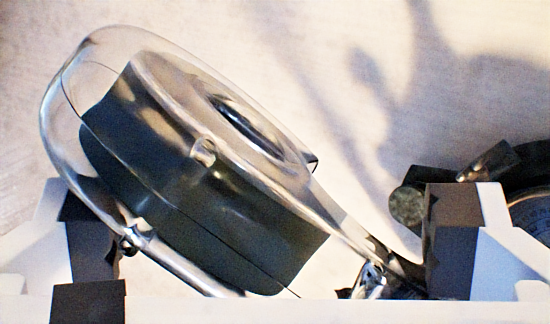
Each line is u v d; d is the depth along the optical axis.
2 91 0.408
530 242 0.202
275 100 0.361
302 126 0.360
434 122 0.340
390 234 0.356
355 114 0.351
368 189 0.355
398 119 0.345
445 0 0.329
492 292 0.208
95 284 0.178
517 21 0.322
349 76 0.348
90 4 0.382
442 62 0.334
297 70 0.355
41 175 0.410
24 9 0.394
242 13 0.358
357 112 0.350
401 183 0.350
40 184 0.411
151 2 0.372
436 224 0.207
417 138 0.344
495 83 0.329
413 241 0.353
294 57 0.355
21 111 0.406
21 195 0.416
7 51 0.402
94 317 0.168
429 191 0.217
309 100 0.356
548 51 0.320
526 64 0.324
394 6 0.336
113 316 0.168
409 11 0.335
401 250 0.356
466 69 0.332
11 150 0.413
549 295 0.188
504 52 0.326
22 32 0.397
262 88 0.362
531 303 0.176
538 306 0.175
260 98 0.363
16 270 0.199
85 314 0.169
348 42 0.346
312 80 0.354
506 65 0.326
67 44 0.390
